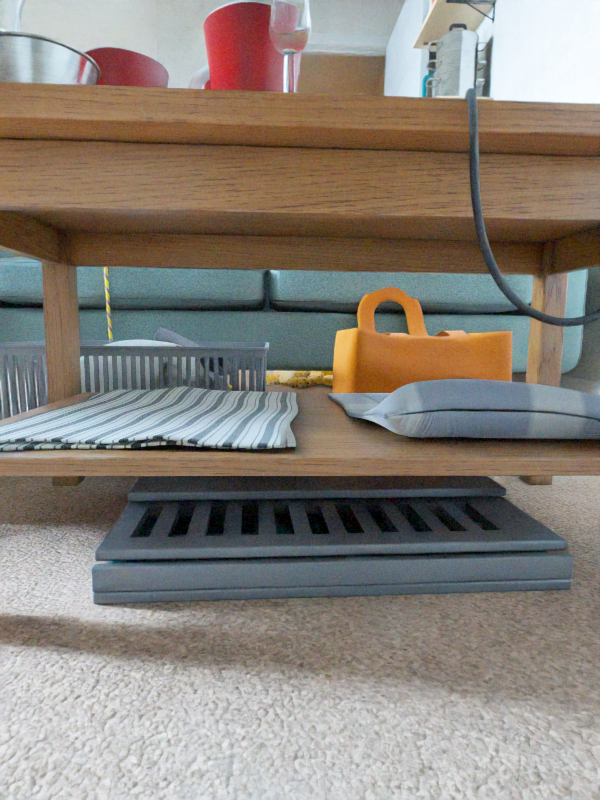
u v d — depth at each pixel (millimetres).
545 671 392
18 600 483
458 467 443
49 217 696
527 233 763
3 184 406
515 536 528
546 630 446
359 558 499
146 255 803
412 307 1348
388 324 1375
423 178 421
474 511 609
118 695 360
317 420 617
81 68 419
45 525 666
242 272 1318
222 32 441
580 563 577
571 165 426
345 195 420
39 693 361
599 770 304
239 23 434
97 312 1337
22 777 294
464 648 419
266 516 575
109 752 312
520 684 377
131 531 528
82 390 994
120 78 509
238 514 580
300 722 338
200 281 1315
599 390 1410
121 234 798
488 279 1350
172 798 282
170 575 479
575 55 1558
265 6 431
